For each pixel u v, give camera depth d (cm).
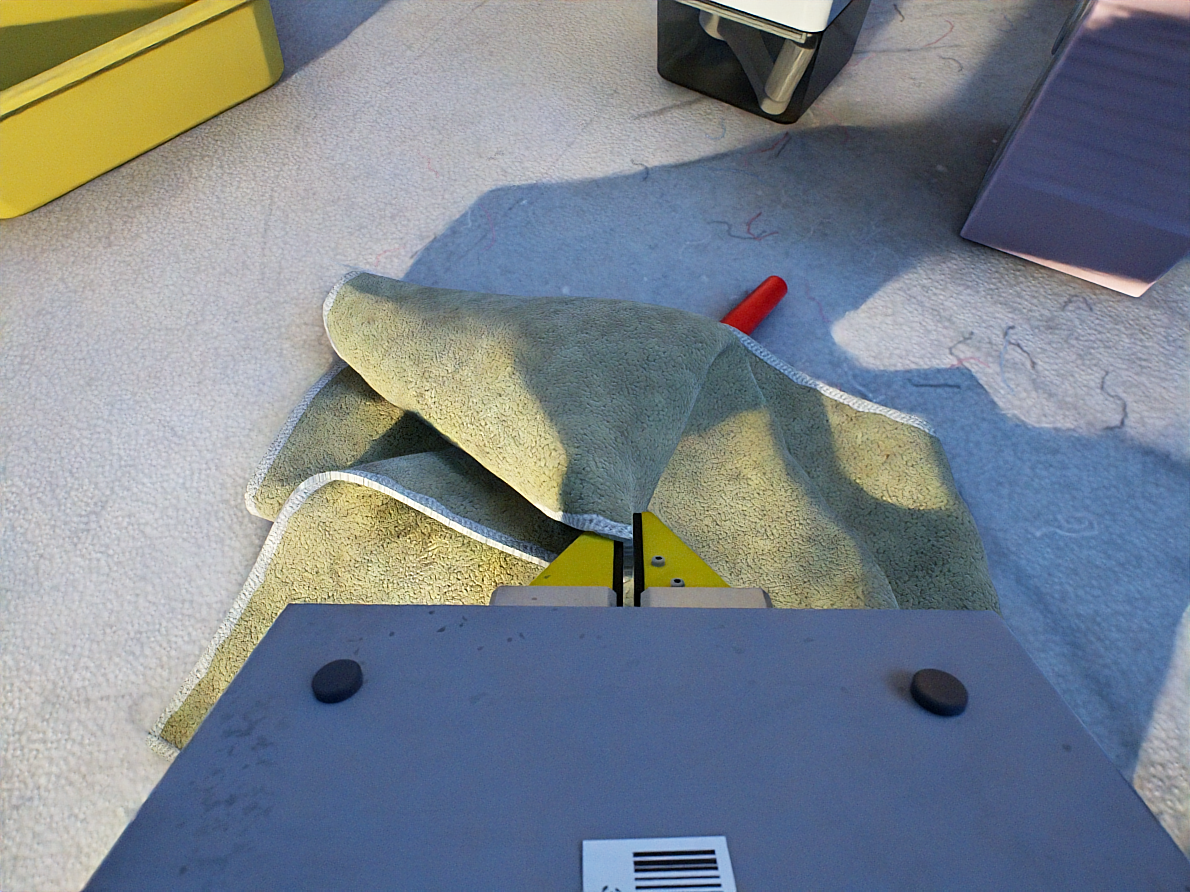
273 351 22.3
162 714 16.6
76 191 26.7
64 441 21.0
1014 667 7.9
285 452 18.8
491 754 7.0
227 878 5.9
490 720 7.4
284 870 6.0
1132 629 16.5
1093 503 18.2
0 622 18.2
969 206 23.7
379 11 31.9
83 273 24.5
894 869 5.8
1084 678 16.1
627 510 13.6
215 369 22.0
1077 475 18.6
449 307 19.4
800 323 21.6
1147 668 16.1
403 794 6.6
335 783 6.8
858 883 5.7
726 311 22.0
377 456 18.9
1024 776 6.6
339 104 28.5
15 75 28.6
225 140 27.8
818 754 6.9
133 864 6.1
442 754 7.0
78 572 18.8
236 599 17.5
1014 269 22.2
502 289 23.0
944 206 23.8
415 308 19.6
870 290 22.1
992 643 8.2
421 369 17.8
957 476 18.8
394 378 18.2
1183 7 15.2
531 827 6.3
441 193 25.5
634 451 15.1
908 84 27.1
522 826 6.3
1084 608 16.8
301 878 5.9
